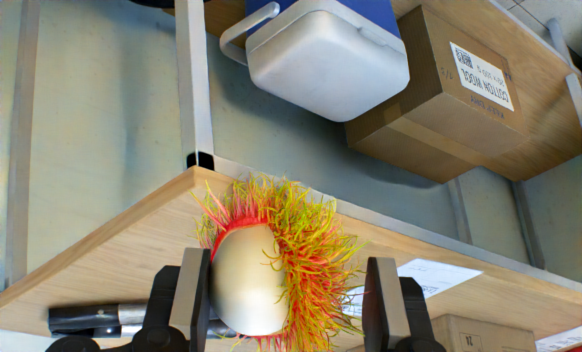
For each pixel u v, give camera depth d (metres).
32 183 1.229
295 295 0.199
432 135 1.686
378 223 1.001
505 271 1.143
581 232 2.369
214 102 1.644
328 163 1.858
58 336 1.000
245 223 0.222
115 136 1.403
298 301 0.194
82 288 0.947
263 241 0.210
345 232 0.890
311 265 0.206
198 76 0.858
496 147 1.774
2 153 1.207
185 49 0.874
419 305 0.198
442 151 1.759
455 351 1.205
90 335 1.023
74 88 1.375
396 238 0.961
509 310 1.276
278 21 1.367
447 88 1.555
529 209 2.438
